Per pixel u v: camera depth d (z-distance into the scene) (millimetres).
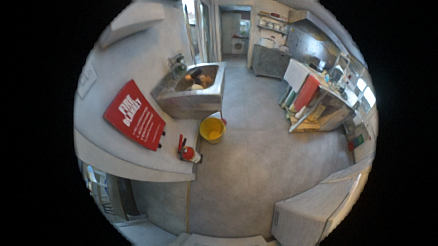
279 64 1627
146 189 689
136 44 127
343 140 865
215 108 412
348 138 770
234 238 389
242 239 356
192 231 442
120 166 128
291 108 1195
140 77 231
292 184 748
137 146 247
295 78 785
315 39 776
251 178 873
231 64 2582
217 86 371
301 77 667
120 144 156
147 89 294
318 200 244
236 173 918
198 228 487
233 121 1313
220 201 732
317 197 300
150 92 319
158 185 770
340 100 382
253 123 1285
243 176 894
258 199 717
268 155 1013
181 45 467
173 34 324
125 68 135
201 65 541
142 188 678
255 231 441
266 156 1008
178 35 378
